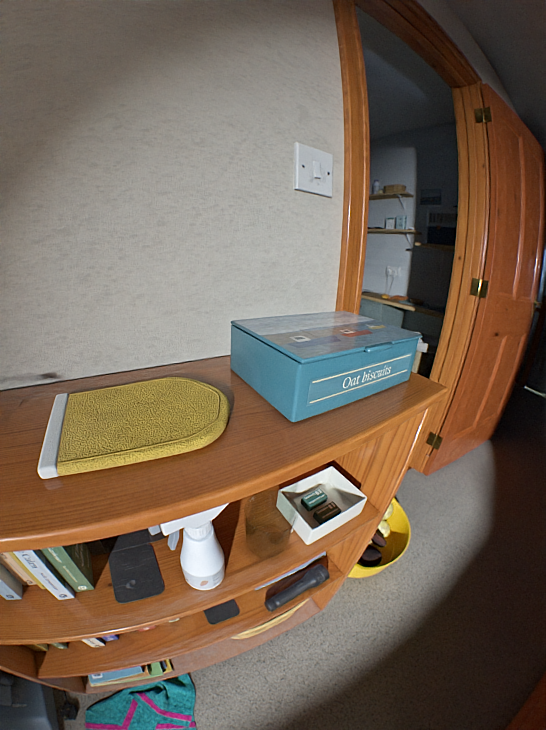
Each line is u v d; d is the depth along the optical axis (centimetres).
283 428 25.6
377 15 41.0
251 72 31.0
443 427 111.7
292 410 25.9
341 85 37.5
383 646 49.4
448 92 102.2
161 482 18.7
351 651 50.4
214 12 23.9
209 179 35.5
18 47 15.8
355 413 27.7
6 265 27.6
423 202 188.7
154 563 33.9
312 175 41.2
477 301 91.3
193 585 30.1
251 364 32.4
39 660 25.4
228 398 30.9
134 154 30.0
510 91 69.6
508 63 50.4
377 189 219.1
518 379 226.4
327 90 37.0
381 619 59.0
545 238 92.6
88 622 23.1
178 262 38.0
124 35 21.5
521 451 122.5
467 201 83.7
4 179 23.6
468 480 112.3
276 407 28.5
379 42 79.4
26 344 31.9
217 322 43.9
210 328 43.7
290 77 33.6
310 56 32.9
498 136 61.4
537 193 81.0
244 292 44.2
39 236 28.5
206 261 39.7
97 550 33.5
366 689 36.8
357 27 31.6
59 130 24.5
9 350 30.9
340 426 25.6
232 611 44.7
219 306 43.1
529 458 114.4
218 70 29.2
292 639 57.5
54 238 29.5
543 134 87.6
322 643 54.9
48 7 14.1
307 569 54.5
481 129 64.9
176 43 24.9
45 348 33.3
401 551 75.4
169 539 26.8
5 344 30.4
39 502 15.3
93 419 24.0
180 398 28.5
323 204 45.1
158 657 33.3
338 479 47.7
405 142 184.0
